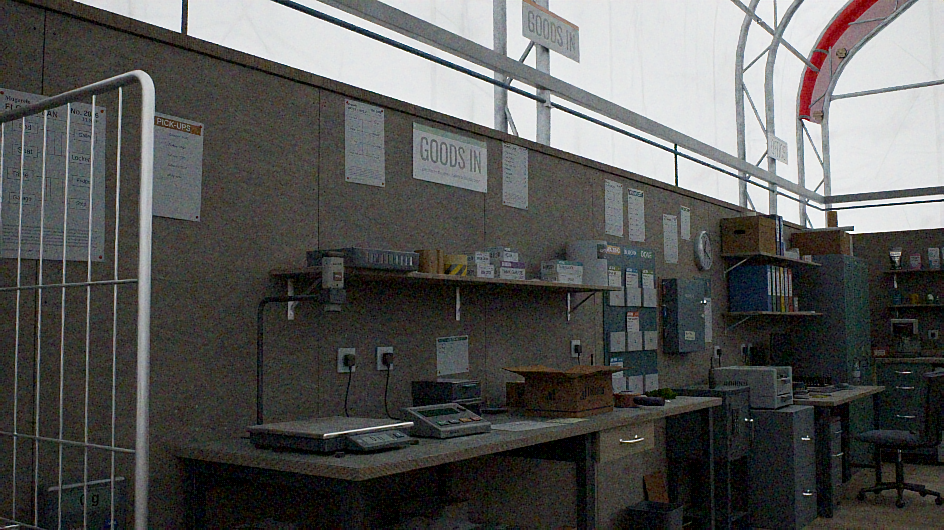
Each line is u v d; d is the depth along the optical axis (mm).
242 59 2764
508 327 3924
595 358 4566
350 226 3141
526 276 4065
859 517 5542
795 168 9138
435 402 3024
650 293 5086
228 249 2700
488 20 4635
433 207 3532
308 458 2247
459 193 3678
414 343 3394
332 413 3022
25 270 2183
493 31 4648
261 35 3379
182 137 2578
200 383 2591
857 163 8884
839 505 5925
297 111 2960
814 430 5588
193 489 2473
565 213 4386
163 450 2478
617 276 4778
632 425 3304
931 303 7933
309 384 2943
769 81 7524
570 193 4437
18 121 2182
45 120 1775
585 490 3041
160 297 2496
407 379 3350
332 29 3689
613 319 4733
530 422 3002
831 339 7152
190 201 2592
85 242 2315
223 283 2678
